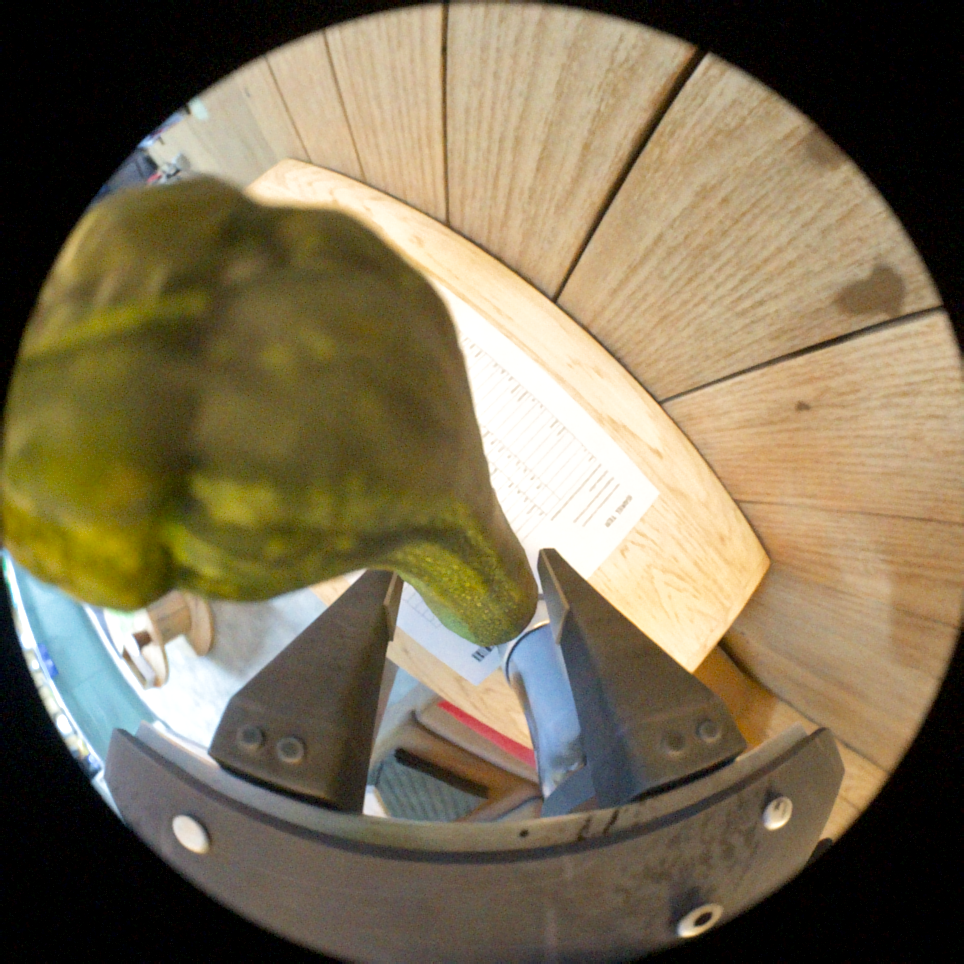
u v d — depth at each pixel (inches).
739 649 26.71
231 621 46.80
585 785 2.98
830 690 11.19
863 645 6.31
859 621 6.26
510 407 9.51
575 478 9.71
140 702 43.57
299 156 8.20
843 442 4.26
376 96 3.78
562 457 9.66
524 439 9.57
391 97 3.79
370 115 4.72
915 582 2.82
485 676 9.77
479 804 31.13
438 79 2.91
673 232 4.38
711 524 10.12
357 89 3.45
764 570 10.44
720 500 10.12
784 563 9.83
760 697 28.97
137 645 25.73
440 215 8.85
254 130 5.96
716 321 5.47
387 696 28.03
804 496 6.62
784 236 2.52
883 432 2.95
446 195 7.72
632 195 4.21
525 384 9.51
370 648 2.25
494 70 2.36
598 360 9.64
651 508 9.93
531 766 34.03
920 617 2.50
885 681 4.61
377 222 8.95
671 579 10.08
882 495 3.62
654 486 9.91
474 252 9.25
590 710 2.11
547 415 9.59
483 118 3.99
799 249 2.45
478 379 9.42
